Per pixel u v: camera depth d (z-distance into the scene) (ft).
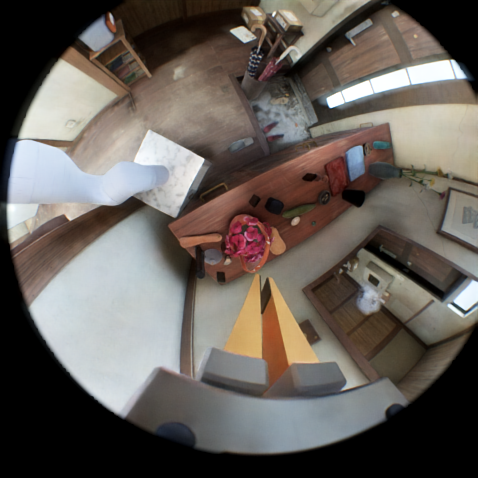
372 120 2.406
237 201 1.573
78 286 0.437
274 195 1.683
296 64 3.101
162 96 2.733
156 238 2.036
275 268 1.854
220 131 3.679
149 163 1.536
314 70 2.998
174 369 0.717
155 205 1.742
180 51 2.224
